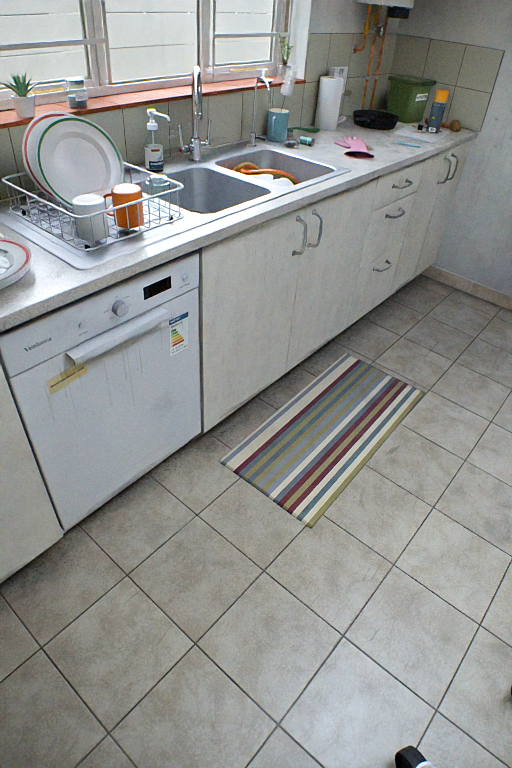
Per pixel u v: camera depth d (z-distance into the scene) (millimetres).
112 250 1186
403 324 2668
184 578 1483
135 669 1273
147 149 1599
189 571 1502
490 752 1160
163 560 1525
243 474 1804
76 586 1439
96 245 1216
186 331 1465
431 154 2187
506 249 2727
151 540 1576
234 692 1246
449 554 1597
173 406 1597
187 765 1114
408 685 1279
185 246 1252
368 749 1159
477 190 2682
